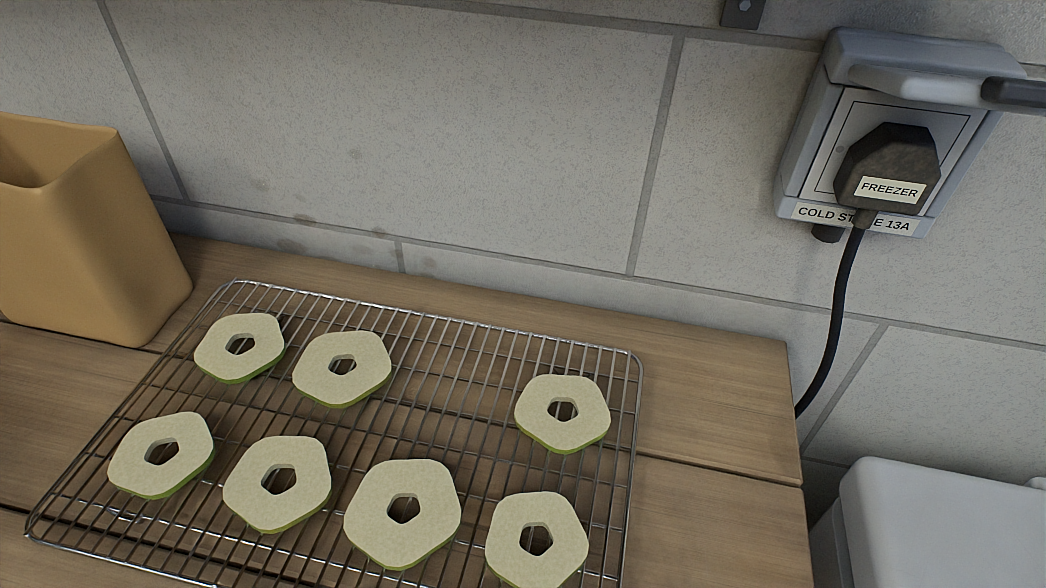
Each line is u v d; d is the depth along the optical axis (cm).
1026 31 36.1
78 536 41.9
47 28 51.3
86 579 39.9
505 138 48.9
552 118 46.7
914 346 54.3
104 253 47.5
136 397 47.9
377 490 42.3
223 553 41.3
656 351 55.2
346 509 43.8
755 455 47.9
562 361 54.0
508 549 39.7
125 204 48.9
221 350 50.7
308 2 44.6
